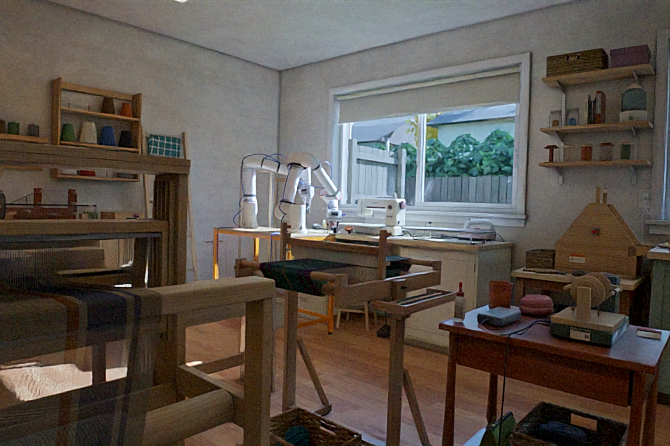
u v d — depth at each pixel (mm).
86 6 3368
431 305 1502
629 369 1078
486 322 1387
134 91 3795
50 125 3330
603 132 2946
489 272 3042
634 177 2822
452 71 3639
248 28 3770
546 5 3139
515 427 1352
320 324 3767
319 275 1438
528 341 1238
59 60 3350
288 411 1816
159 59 3945
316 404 2250
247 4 3303
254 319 1117
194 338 3265
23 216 3141
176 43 4056
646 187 2789
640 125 2670
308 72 4706
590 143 2848
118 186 3735
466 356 1384
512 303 3349
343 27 3695
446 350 3088
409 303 1510
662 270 2261
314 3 3260
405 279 1607
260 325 1102
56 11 3313
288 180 3534
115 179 3567
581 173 3037
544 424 1457
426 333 3144
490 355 1334
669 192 2790
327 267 1554
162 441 1023
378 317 4062
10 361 704
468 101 3615
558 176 3134
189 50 4157
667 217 2799
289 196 3506
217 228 3793
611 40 2904
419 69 3849
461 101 3655
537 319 1485
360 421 2083
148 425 1005
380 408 2225
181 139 4095
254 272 1741
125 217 3475
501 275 3205
